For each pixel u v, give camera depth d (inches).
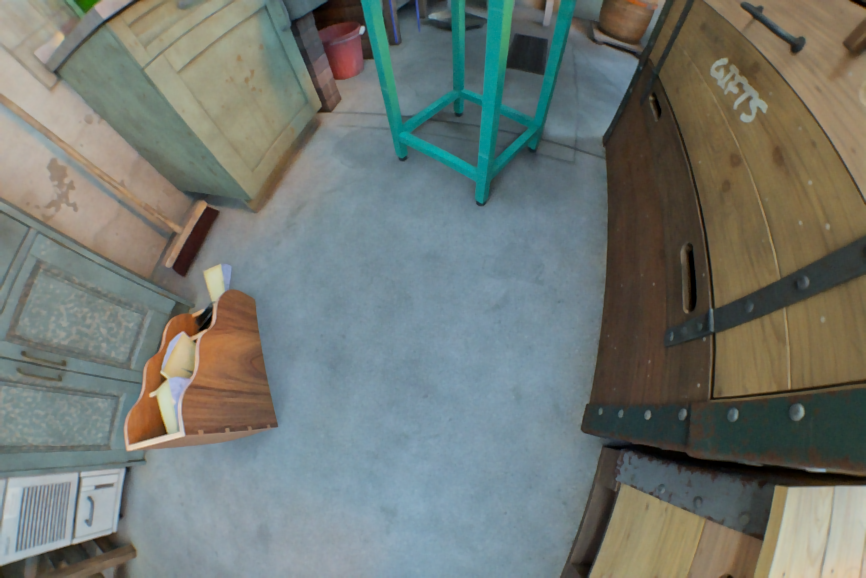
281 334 32.80
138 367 26.24
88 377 18.92
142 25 11.90
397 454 27.57
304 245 36.96
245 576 21.95
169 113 20.05
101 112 19.80
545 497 24.96
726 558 7.21
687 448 11.82
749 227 10.83
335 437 28.41
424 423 28.58
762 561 4.99
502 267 34.08
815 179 6.15
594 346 30.11
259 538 24.05
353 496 26.09
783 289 8.02
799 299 7.01
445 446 27.64
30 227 11.19
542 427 27.61
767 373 8.20
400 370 30.65
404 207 37.93
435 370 30.45
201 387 19.80
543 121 34.54
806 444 5.03
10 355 10.12
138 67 13.92
